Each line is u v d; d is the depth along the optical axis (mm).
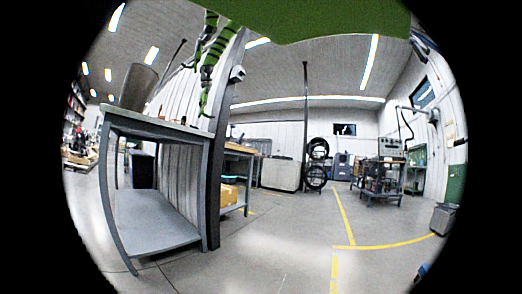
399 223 819
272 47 3283
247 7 95
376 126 5663
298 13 99
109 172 1247
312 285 419
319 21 104
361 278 336
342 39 2238
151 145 1683
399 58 1589
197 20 1882
